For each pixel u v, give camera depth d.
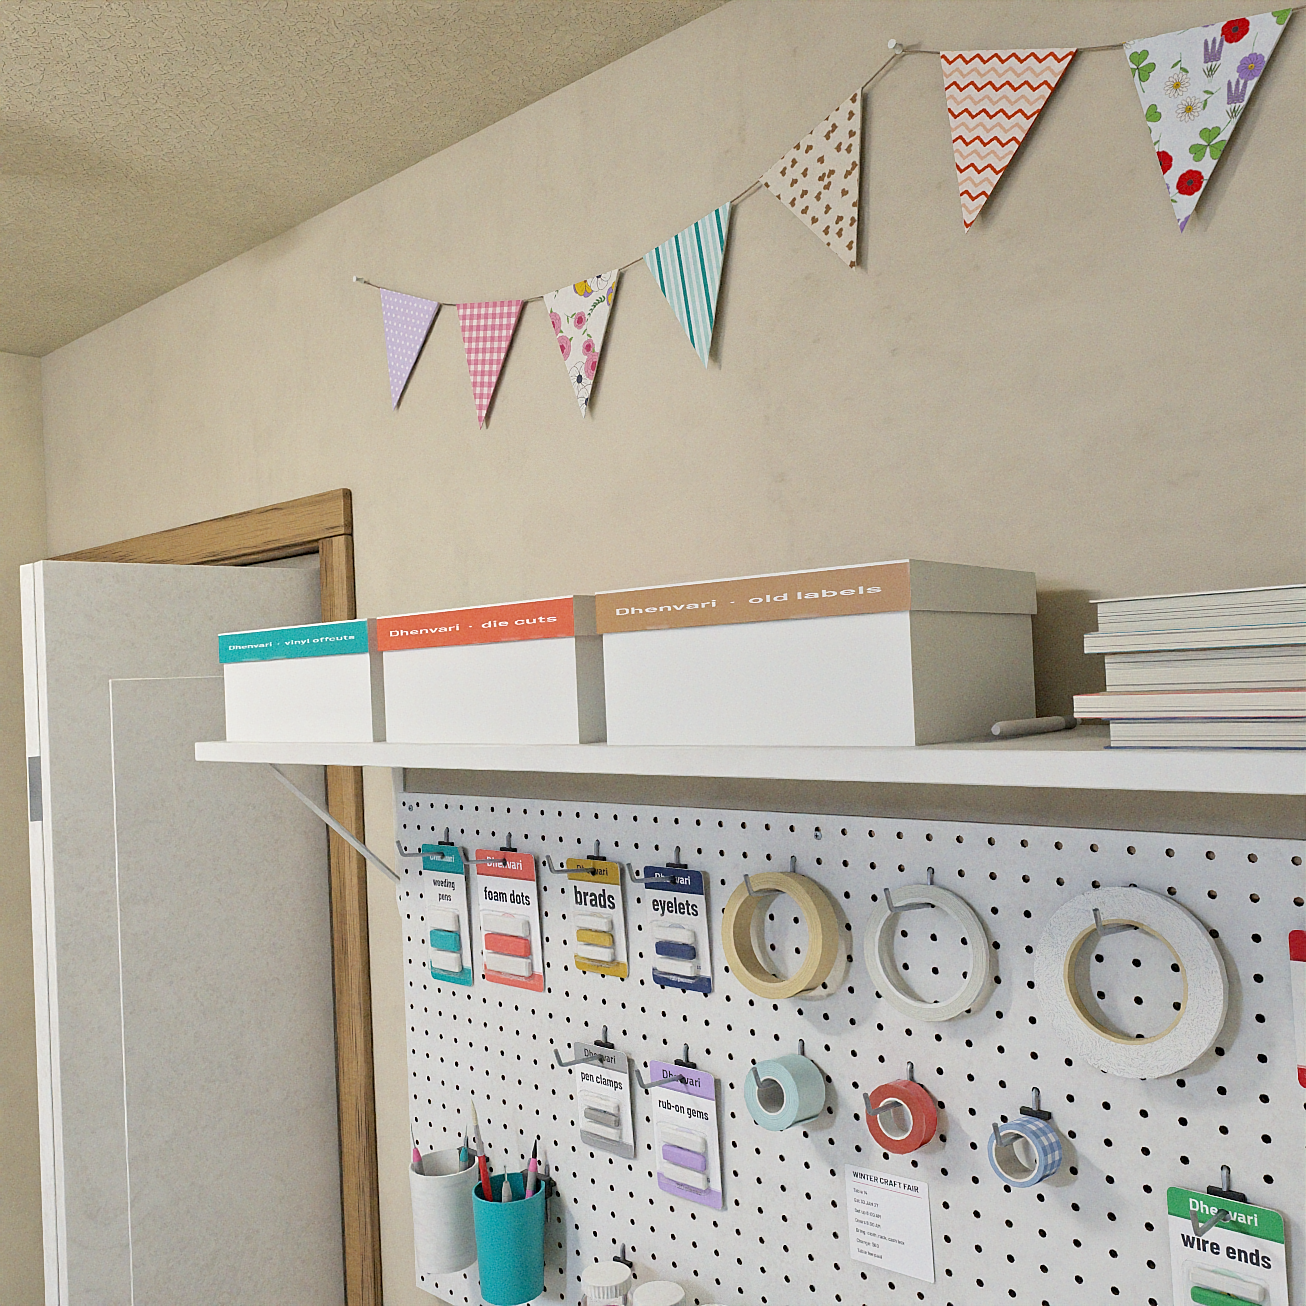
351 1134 1.439
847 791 0.981
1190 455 0.798
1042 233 0.863
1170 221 0.804
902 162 0.938
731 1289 1.041
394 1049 1.402
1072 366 0.850
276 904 1.428
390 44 1.094
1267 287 0.765
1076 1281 0.837
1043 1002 0.819
